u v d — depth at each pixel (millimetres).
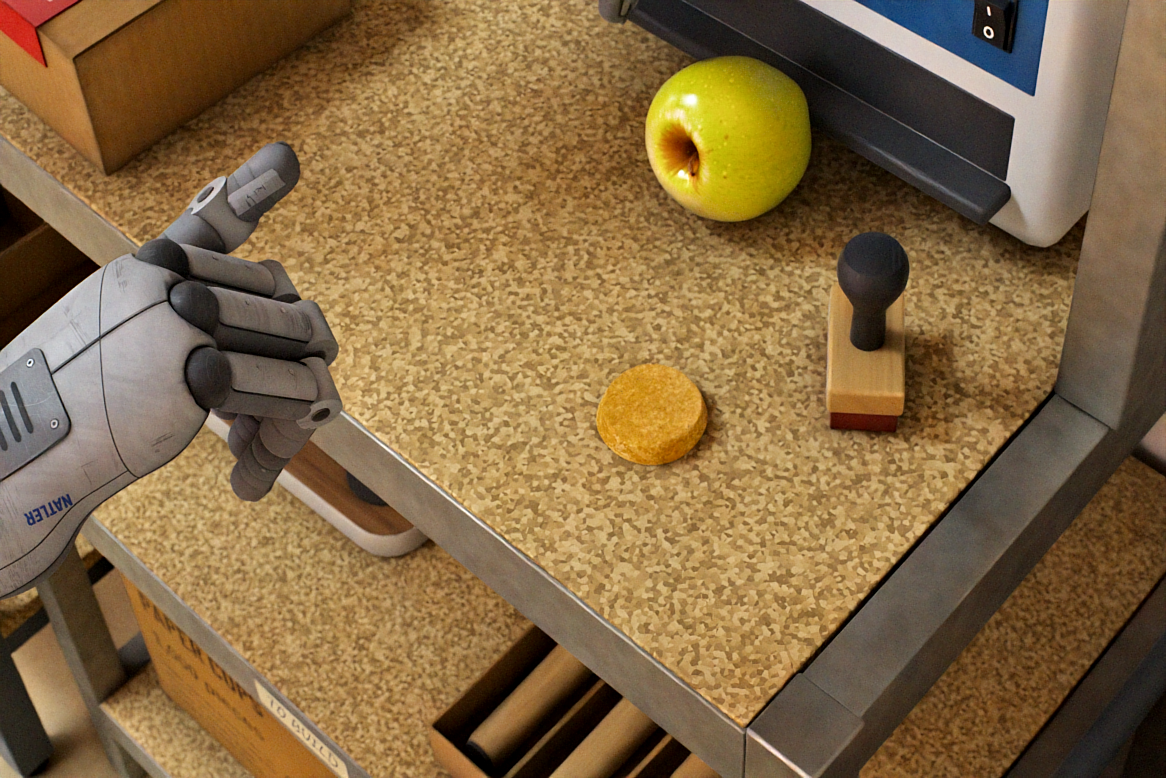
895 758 1139
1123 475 1266
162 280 606
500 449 837
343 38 1026
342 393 863
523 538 805
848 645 763
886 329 834
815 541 796
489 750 1130
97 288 609
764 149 867
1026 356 855
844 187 931
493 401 855
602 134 965
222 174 962
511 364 869
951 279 888
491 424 846
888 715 770
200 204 645
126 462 593
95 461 591
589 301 891
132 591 1521
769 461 825
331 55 1017
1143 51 695
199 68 974
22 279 1548
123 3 933
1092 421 830
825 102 911
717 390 852
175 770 1591
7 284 1533
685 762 1117
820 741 733
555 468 828
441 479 828
